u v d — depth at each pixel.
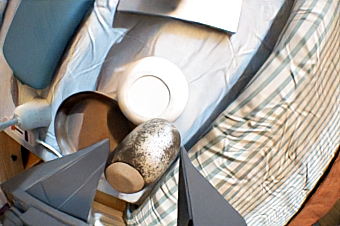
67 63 0.231
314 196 0.237
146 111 0.156
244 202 0.237
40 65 0.184
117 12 0.204
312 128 0.187
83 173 0.080
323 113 0.177
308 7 0.108
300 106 0.168
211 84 0.238
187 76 0.235
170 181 0.233
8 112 0.264
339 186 0.238
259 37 0.207
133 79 0.145
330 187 0.235
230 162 0.199
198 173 0.069
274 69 0.137
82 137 0.268
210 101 0.247
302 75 0.130
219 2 0.183
